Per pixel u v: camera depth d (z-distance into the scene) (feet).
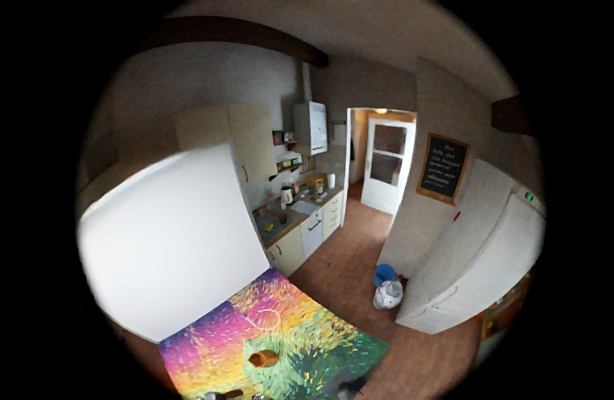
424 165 2.814
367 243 7.134
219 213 2.005
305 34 2.246
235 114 2.603
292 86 4.552
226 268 2.340
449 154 2.200
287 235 4.429
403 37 1.014
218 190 1.891
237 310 2.260
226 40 1.475
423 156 2.779
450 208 2.659
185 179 1.409
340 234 7.965
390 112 10.058
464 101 1.258
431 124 2.248
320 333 1.917
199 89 2.153
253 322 2.065
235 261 2.499
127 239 0.679
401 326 2.981
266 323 2.086
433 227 3.235
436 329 1.842
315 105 4.737
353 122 10.732
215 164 1.727
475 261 1.043
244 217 2.442
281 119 4.856
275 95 4.186
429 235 3.410
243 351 1.409
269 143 3.714
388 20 0.695
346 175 6.701
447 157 2.272
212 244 2.002
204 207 1.761
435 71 1.374
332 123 5.710
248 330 1.874
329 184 6.749
